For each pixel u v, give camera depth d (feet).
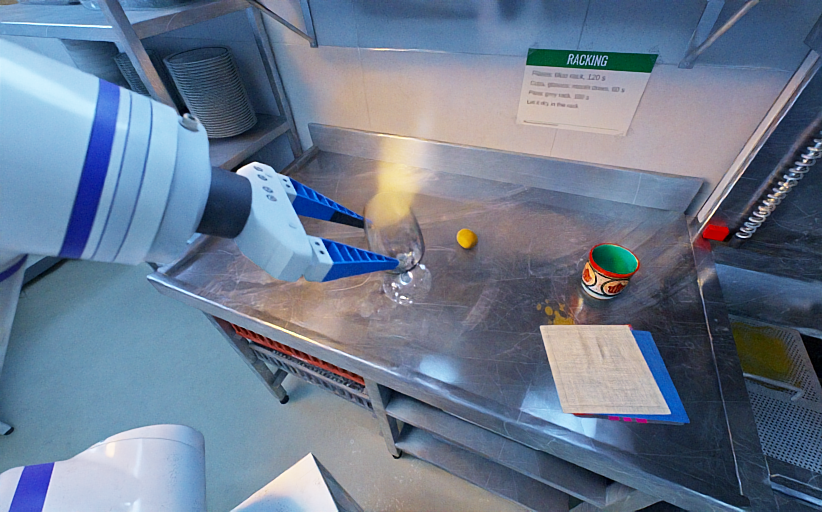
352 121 3.925
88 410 4.962
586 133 3.009
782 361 2.535
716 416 1.861
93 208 0.527
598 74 2.674
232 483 4.195
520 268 2.709
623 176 3.059
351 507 3.022
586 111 2.882
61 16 2.973
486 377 2.094
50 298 6.588
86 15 2.925
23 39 5.395
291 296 2.647
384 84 3.462
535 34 2.674
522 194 3.403
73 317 6.217
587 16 2.476
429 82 3.264
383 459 4.281
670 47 2.409
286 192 0.975
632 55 2.513
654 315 2.332
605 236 2.907
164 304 6.306
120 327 5.992
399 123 3.696
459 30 2.866
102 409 4.960
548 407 1.948
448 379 2.100
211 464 4.359
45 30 2.798
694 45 2.338
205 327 5.881
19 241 0.515
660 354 2.131
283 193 0.898
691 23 2.287
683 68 2.442
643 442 1.794
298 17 3.351
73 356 5.628
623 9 2.374
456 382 2.084
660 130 2.770
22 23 2.858
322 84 3.753
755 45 2.237
